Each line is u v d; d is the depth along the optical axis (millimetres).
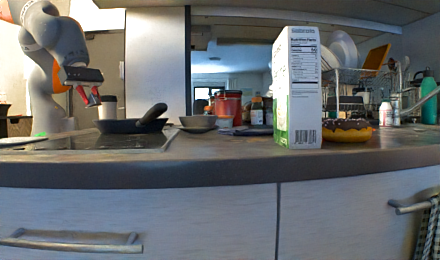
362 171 322
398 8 1024
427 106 853
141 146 365
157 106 478
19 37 833
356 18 1217
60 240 297
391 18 1160
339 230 345
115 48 2825
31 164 268
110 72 2835
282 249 335
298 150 340
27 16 649
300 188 333
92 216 301
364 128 388
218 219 321
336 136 404
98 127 640
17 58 1819
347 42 922
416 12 1035
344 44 937
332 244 345
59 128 1054
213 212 320
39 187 271
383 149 326
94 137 541
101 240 304
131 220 307
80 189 280
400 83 924
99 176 280
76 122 1147
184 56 1142
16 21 697
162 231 313
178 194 313
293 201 333
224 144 425
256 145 404
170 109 1149
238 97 988
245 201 324
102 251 262
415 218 365
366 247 355
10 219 286
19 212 287
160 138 500
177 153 335
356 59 904
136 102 1128
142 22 1108
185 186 293
